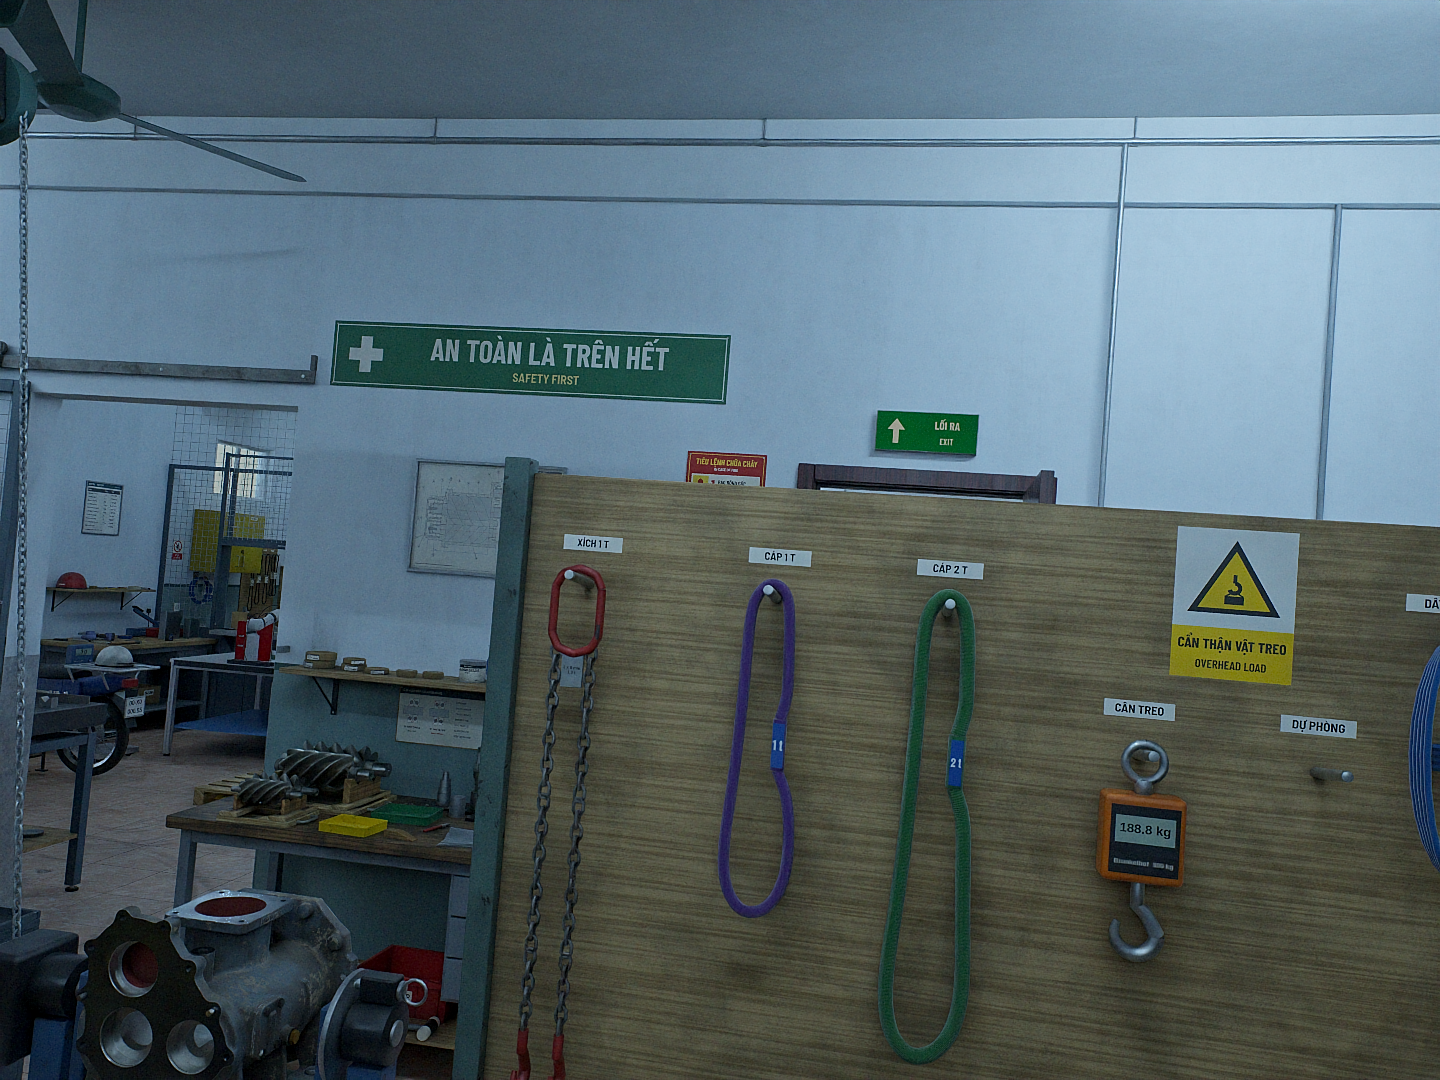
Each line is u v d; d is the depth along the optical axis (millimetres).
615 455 4066
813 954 1510
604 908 1565
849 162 3925
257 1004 1726
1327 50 3248
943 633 1500
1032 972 1459
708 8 3253
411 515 4183
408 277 4247
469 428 4172
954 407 3856
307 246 4328
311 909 1964
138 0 3497
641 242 4088
